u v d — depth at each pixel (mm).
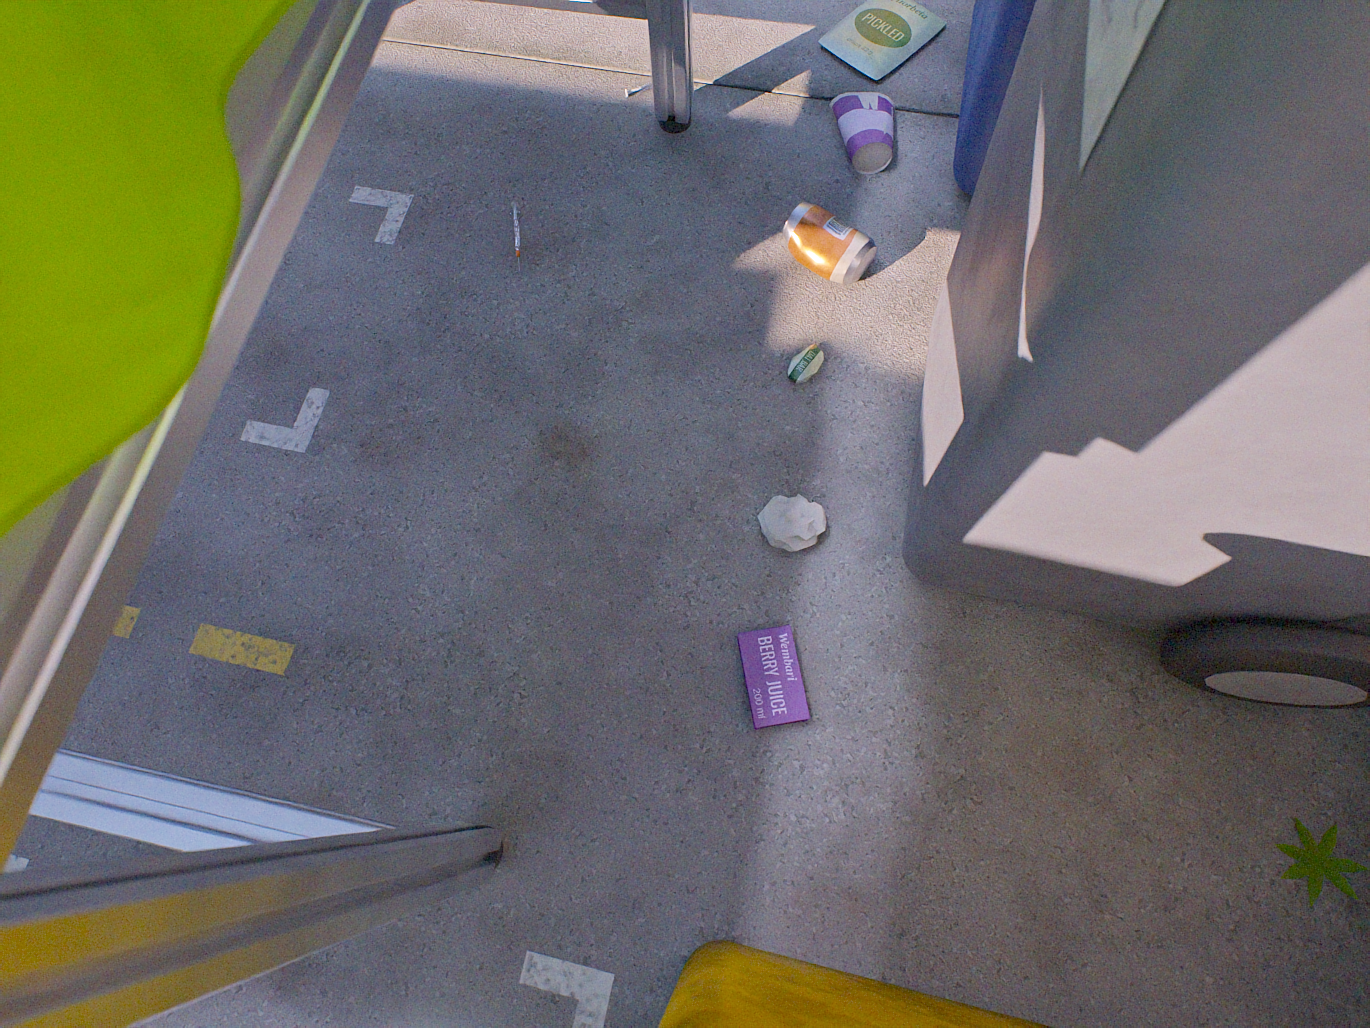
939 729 841
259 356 1042
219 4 230
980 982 758
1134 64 326
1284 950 757
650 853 811
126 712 884
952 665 864
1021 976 759
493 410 999
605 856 811
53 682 234
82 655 243
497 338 1036
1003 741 834
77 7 167
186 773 858
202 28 227
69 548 244
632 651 884
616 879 803
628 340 1026
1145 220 312
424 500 959
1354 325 326
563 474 963
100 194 173
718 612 895
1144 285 336
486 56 1217
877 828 810
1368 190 263
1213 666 733
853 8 1220
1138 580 692
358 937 795
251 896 361
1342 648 662
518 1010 767
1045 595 801
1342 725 826
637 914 791
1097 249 346
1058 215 413
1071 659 861
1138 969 757
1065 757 826
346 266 1087
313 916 437
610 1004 765
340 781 848
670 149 1136
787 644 858
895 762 831
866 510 931
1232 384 385
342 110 322
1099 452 483
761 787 828
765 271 1055
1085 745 829
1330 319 326
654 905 794
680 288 1051
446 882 646
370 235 1104
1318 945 757
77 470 196
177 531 959
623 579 914
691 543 926
